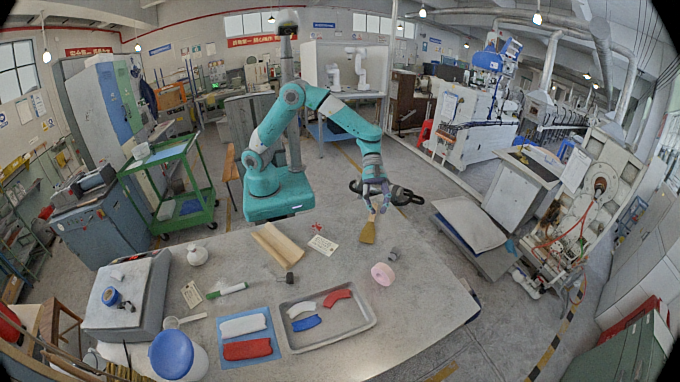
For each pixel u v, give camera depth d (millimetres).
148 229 1547
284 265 588
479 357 861
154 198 1875
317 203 2092
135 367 282
